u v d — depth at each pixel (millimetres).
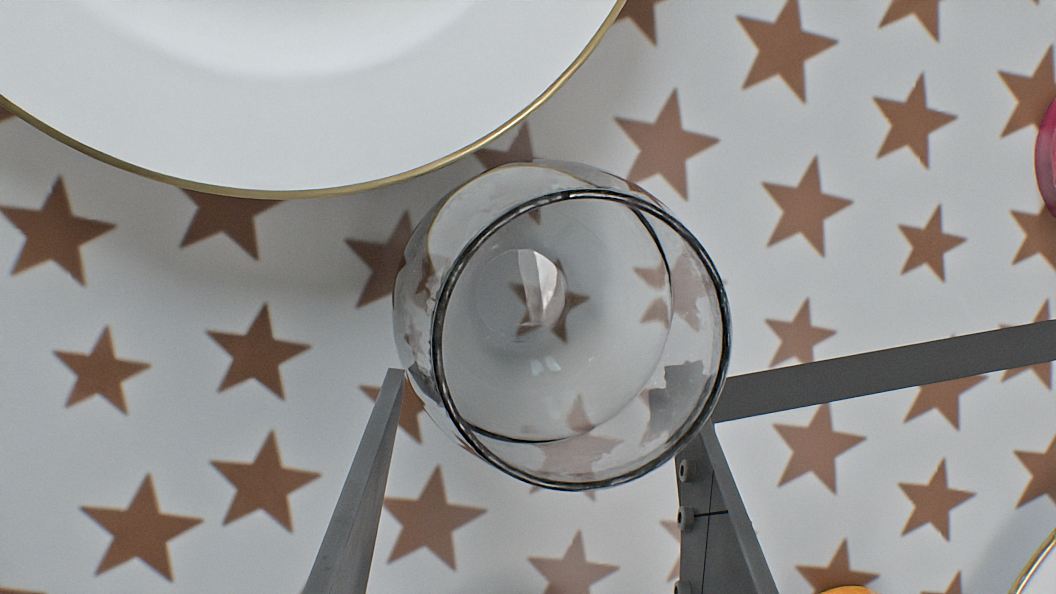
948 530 320
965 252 305
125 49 230
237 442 269
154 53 232
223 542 273
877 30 288
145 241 256
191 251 259
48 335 255
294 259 264
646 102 277
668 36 275
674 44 276
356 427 275
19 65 223
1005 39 296
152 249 257
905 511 315
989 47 296
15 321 253
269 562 276
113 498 265
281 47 244
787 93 285
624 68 274
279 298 265
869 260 299
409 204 268
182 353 262
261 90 238
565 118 273
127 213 254
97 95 228
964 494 319
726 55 280
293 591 279
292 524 276
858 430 307
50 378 257
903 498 315
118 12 232
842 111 289
